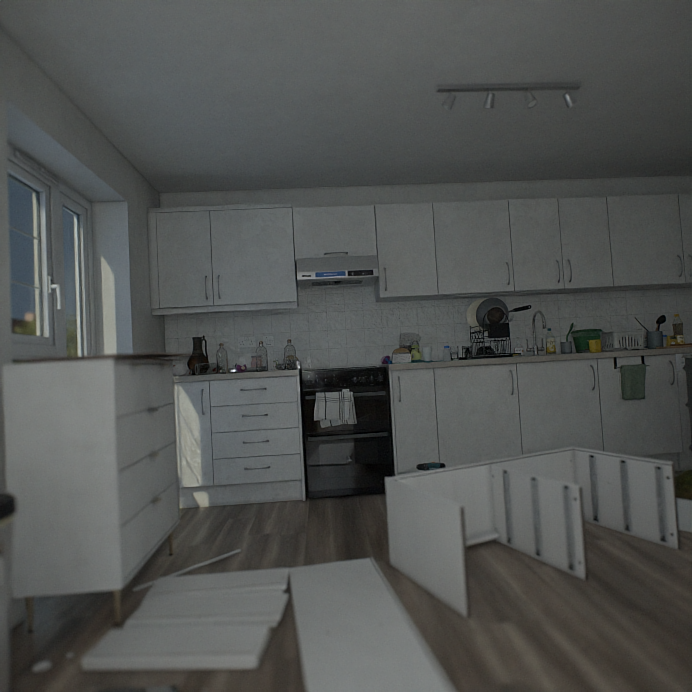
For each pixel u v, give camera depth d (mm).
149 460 2216
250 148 3332
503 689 1390
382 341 4108
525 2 2081
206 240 3751
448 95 2682
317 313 4088
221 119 2922
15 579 1810
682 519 2499
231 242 3761
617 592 1906
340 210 3821
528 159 3787
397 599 1922
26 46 2175
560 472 2744
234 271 3753
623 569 2101
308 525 2926
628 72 2654
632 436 3604
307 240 3796
